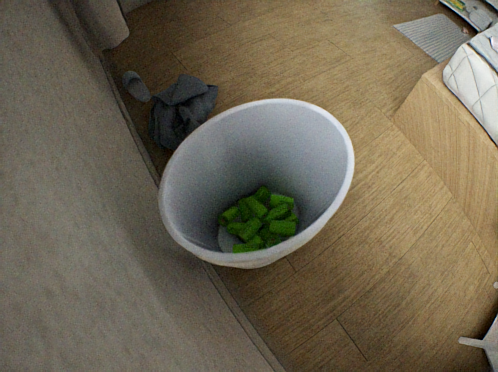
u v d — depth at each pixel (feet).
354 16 3.625
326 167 1.256
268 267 2.190
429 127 2.179
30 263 0.326
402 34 3.443
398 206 2.311
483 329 1.664
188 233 1.092
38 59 0.743
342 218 2.310
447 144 2.053
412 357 1.728
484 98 1.389
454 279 1.961
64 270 0.419
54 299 0.337
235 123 1.134
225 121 1.082
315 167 1.410
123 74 3.080
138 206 1.280
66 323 0.328
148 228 1.222
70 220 0.553
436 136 2.148
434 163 2.368
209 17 3.709
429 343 1.753
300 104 1.052
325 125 1.072
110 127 1.644
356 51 3.204
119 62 3.420
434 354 1.693
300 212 2.026
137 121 2.892
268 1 3.856
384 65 3.086
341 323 1.953
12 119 0.442
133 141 2.360
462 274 1.965
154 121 2.730
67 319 0.338
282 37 3.357
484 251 2.012
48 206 0.480
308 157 1.409
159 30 3.676
